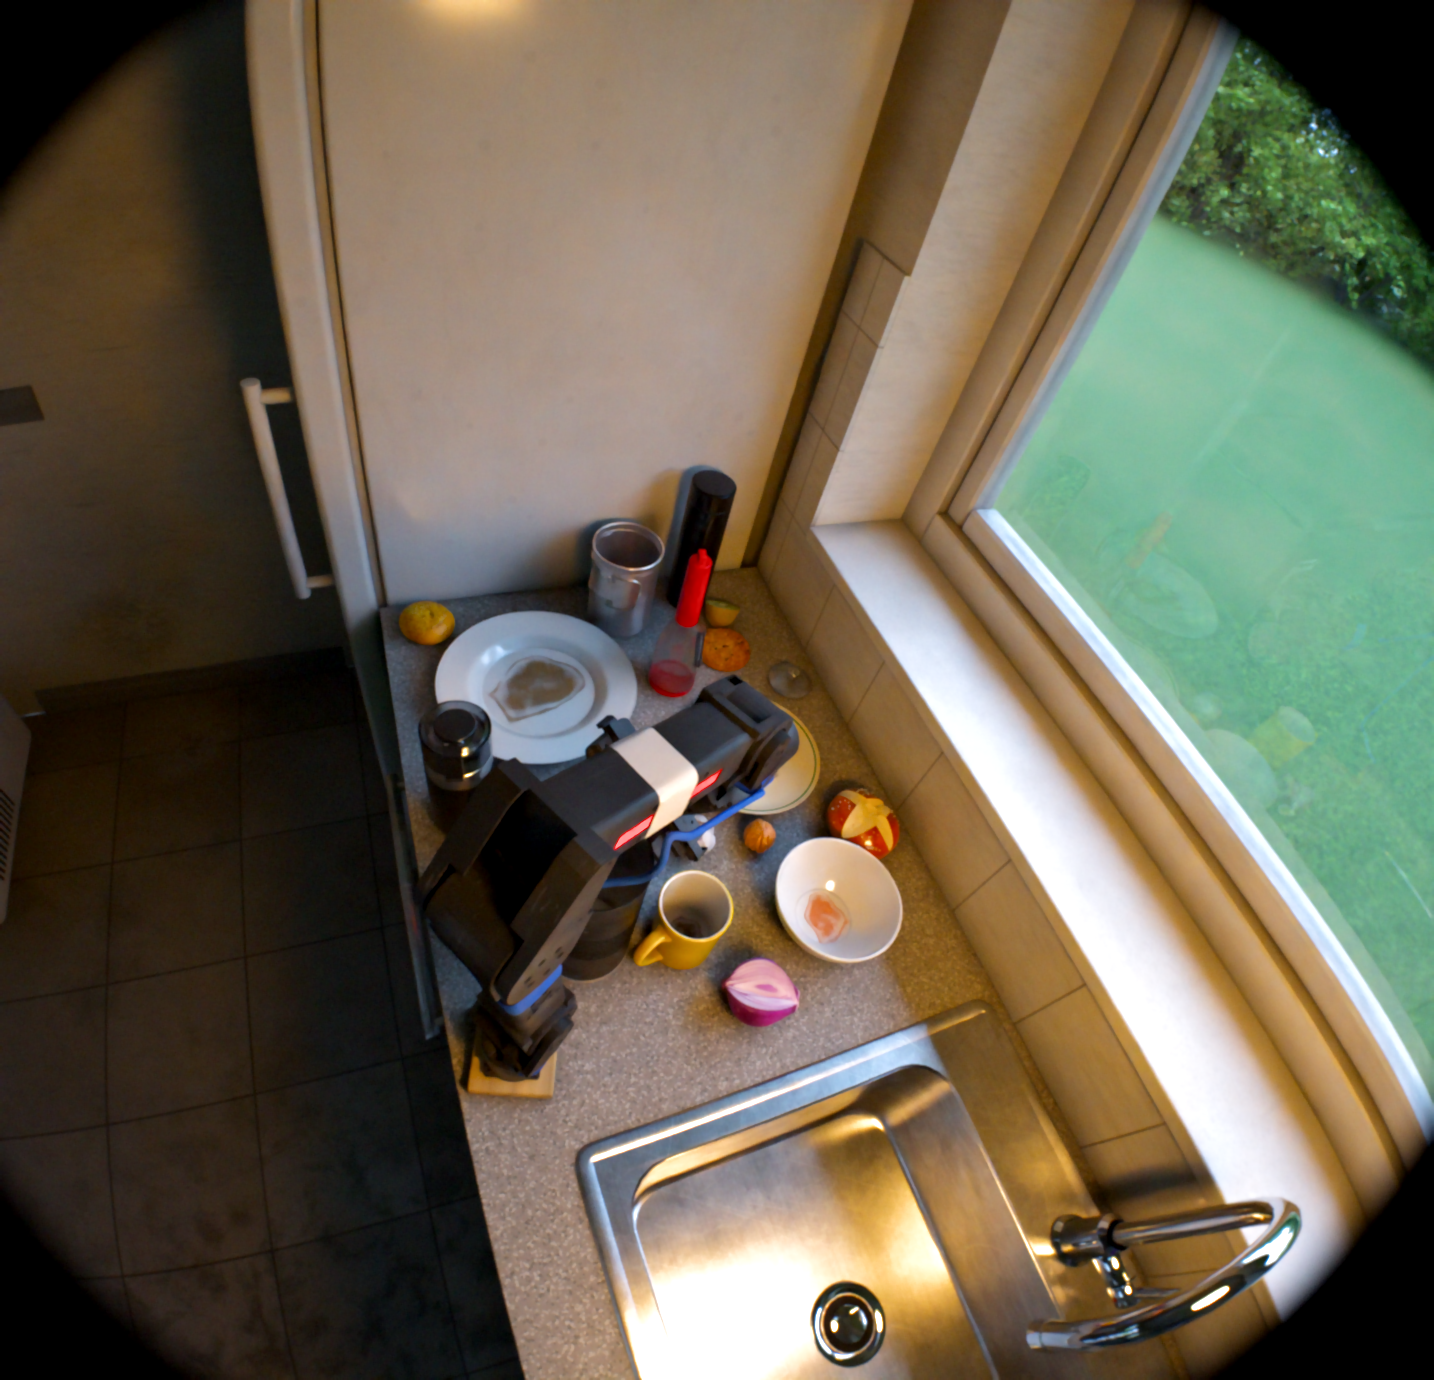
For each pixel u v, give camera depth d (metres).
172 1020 1.448
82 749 1.778
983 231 0.805
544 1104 0.714
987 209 0.784
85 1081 1.331
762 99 0.714
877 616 0.999
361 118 0.612
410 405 0.856
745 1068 0.771
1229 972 0.747
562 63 0.633
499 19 0.586
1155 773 0.828
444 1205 1.349
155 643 1.793
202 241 1.172
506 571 1.109
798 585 1.163
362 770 1.906
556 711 1.008
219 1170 1.298
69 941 1.491
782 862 0.856
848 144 0.779
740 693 0.587
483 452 0.939
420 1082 1.482
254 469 1.545
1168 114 0.653
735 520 1.189
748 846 0.925
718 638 1.138
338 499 0.918
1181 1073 0.666
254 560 1.720
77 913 1.532
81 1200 1.193
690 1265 0.780
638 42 0.638
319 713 1.988
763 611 1.220
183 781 1.786
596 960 0.746
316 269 0.703
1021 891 0.812
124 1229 1.186
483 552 1.066
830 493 1.064
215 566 1.692
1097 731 0.877
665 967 0.824
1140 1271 0.692
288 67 0.557
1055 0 0.611
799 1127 0.883
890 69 0.724
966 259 0.829
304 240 0.677
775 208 0.814
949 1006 0.853
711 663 1.115
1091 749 0.890
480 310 0.797
